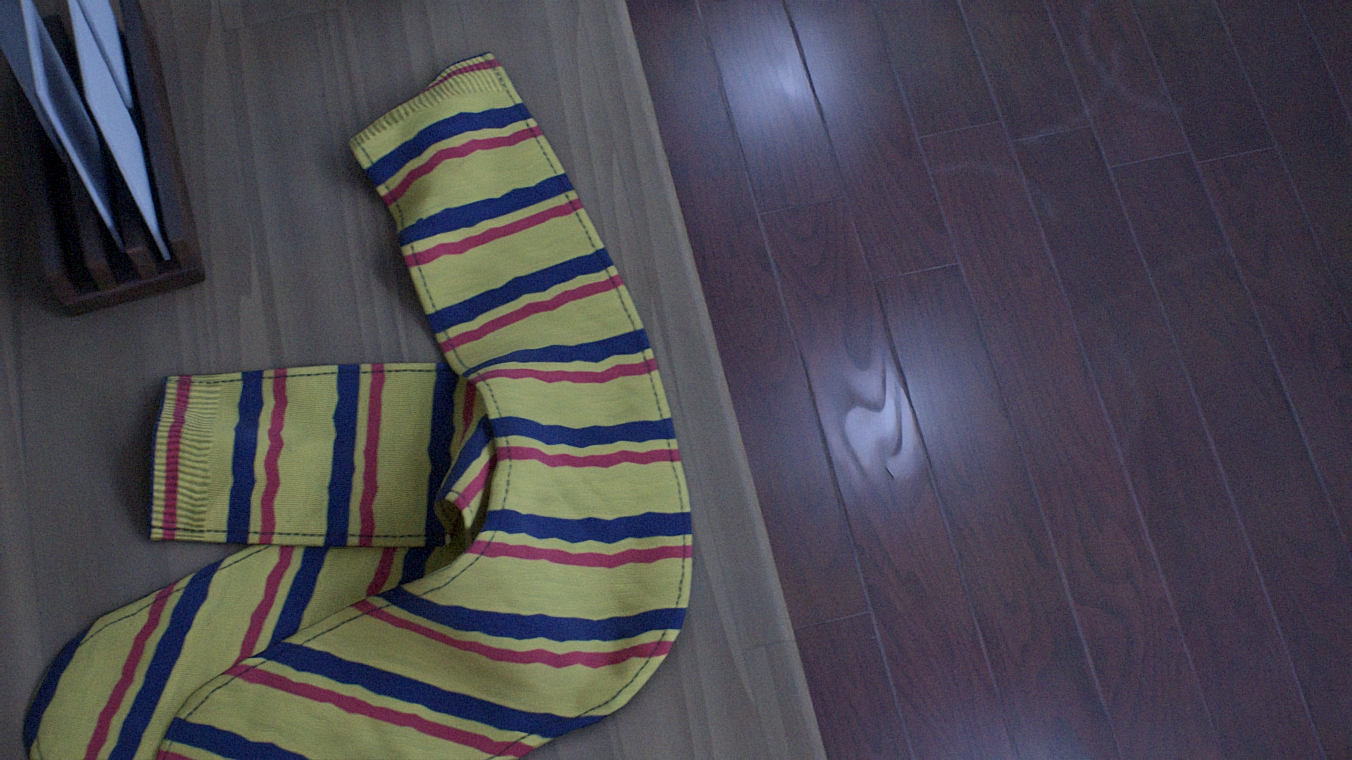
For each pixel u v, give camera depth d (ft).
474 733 2.034
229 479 2.138
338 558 2.120
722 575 2.116
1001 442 5.241
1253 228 5.519
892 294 5.435
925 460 5.220
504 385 2.132
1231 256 5.480
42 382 2.222
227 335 2.246
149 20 2.438
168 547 2.134
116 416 2.202
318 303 2.263
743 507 2.150
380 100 2.382
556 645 2.038
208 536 2.132
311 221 2.310
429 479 2.151
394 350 2.236
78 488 2.165
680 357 2.229
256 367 2.228
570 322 2.240
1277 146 5.637
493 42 2.417
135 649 2.072
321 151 2.351
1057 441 5.240
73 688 2.052
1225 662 4.970
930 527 5.138
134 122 2.290
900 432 5.256
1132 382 5.314
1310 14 5.840
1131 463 5.211
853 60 5.772
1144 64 5.762
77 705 2.045
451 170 2.288
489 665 2.035
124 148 2.083
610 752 2.033
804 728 2.043
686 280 2.272
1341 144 5.640
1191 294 5.429
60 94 2.050
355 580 2.108
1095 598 5.048
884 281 5.453
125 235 2.177
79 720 2.040
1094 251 5.490
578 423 2.161
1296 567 5.079
